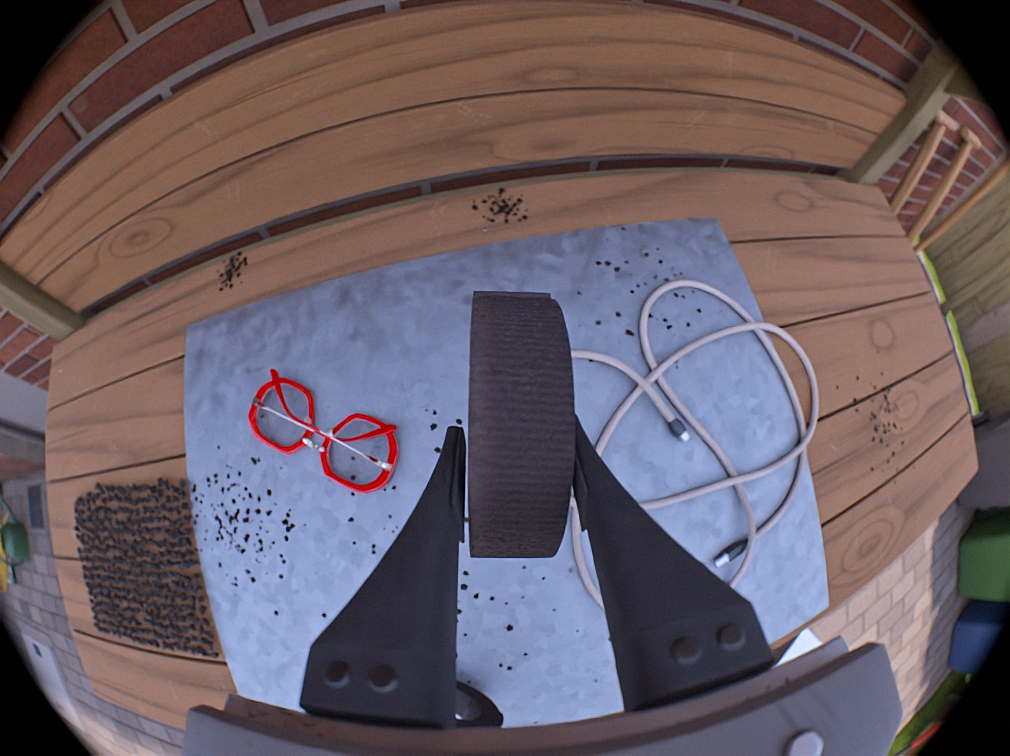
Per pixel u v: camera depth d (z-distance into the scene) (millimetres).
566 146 403
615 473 333
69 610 252
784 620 293
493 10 230
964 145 340
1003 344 967
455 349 359
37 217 196
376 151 352
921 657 905
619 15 243
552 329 103
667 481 331
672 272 386
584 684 282
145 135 216
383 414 342
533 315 107
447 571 75
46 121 137
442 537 79
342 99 281
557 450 93
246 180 326
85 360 349
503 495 93
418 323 365
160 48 168
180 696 249
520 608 302
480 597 304
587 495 89
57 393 335
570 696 279
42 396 779
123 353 353
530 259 385
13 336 345
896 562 1081
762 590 303
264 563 303
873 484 329
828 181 450
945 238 1279
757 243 404
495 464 92
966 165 423
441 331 364
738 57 281
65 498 297
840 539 314
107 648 248
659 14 239
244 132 272
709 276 387
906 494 324
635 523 76
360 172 373
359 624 59
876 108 314
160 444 327
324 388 347
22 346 379
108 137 199
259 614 289
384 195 469
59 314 327
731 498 327
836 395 356
